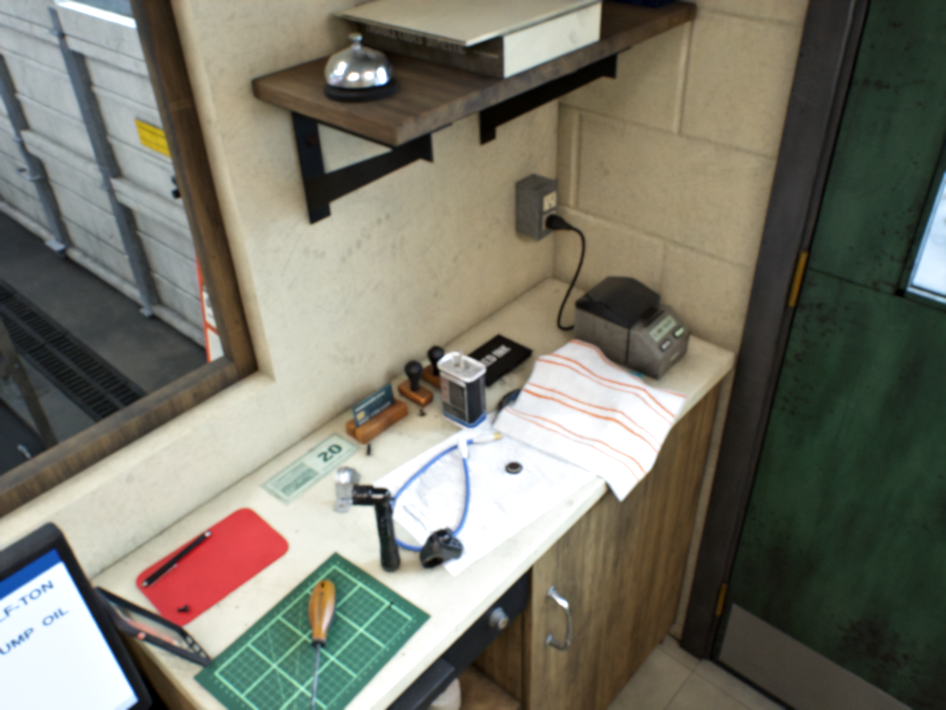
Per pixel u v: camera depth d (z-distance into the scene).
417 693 1.017
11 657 0.792
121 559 1.130
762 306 1.394
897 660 1.577
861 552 1.514
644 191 1.469
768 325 1.403
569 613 1.259
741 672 1.917
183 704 1.035
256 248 1.111
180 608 1.049
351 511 1.189
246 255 1.106
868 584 1.538
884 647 1.584
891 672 1.601
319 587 1.040
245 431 1.225
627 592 1.578
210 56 0.953
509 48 0.950
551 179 1.502
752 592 1.766
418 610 1.043
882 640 1.579
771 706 1.884
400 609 1.045
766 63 1.211
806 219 1.278
